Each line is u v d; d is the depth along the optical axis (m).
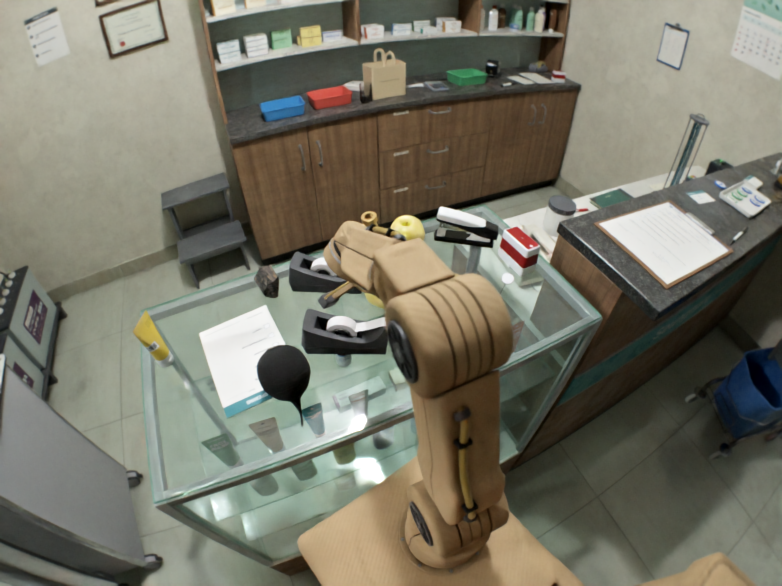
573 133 2.614
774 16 1.026
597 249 0.764
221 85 1.896
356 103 1.961
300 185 2.066
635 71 1.941
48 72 1.413
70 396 1.721
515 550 0.477
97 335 2.013
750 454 1.376
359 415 0.844
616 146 2.306
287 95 2.096
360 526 0.513
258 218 2.086
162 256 2.413
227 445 0.728
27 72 1.349
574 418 1.307
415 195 2.445
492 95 2.165
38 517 0.704
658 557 1.157
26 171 1.650
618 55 1.999
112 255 2.241
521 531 0.499
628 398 1.674
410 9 2.013
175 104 1.863
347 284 0.575
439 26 2.062
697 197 0.924
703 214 0.868
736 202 0.907
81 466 1.056
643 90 1.948
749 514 1.181
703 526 1.201
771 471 1.289
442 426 0.277
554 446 1.545
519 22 2.177
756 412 1.207
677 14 1.515
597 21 2.016
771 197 0.966
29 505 0.697
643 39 1.789
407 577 0.460
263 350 0.721
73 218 1.965
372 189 2.282
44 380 1.667
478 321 0.252
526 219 1.377
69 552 0.861
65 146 1.696
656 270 0.711
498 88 2.156
